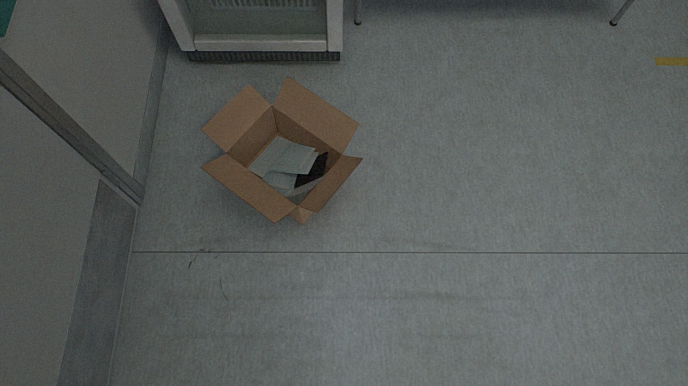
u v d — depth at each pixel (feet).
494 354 4.893
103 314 4.620
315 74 6.171
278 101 5.246
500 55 6.292
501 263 5.248
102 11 4.595
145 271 5.203
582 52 6.314
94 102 4.450
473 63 6.243
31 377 3.550
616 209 5.489
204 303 5.077
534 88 6.101
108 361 4.723
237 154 5.297
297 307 5.064
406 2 6.623
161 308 5.056
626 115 5.956
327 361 4.863
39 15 3.633
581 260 5.264
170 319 5.014
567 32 6.437
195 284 5.152
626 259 5.270
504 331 4.979
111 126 4.782
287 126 5.480
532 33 6.429
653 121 5.925
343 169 4.830
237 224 5.407
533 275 5.200
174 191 5.556
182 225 5.401
